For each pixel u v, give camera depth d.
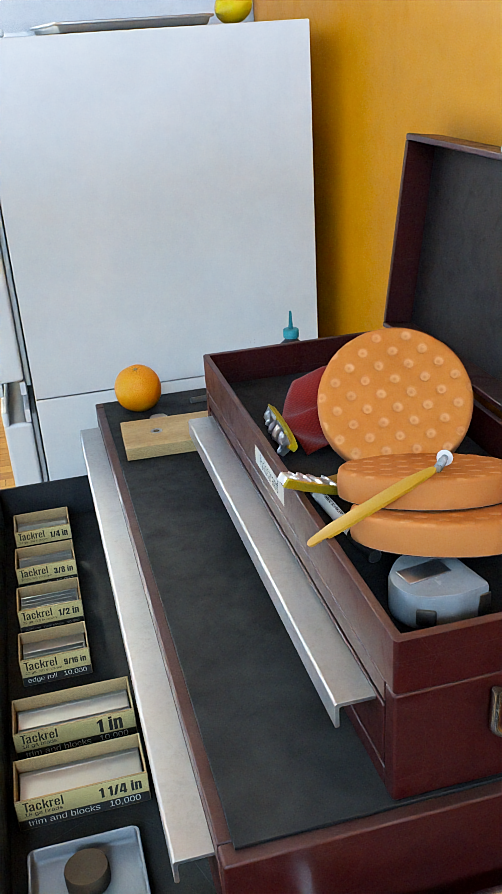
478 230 1.060
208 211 1.497
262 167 1.490
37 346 1.516
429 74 1.177
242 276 1.559
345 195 1.556
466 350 1.103
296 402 1.117
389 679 0.645
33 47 1.330
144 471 1.238
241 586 0.967
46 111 1.370
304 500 0.813
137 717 1.051
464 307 1.102
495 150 0.955
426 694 0.649
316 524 0.774
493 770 0.702
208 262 1.533
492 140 1.050
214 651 0.868
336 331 1.724
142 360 1.575
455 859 0.712
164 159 1.444
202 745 0.760
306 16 1.600
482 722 0.676
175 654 0.874
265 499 0.959
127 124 1.408
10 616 1.252
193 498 1.157
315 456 0.995
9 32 1.813
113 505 1.218
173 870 0.690
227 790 0.708
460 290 1.110
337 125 1.538
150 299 1.534
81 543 1.422
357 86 1.423
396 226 1.189
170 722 0.826
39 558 1.329
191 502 1.148
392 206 1.365
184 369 1.603
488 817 0.701
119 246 1.483
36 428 1.589
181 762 0.780
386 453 0.917
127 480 1.215
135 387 1.391
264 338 1.618
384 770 0.697
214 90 1.421
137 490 1.187
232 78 1.420
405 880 0.707
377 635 0.656
